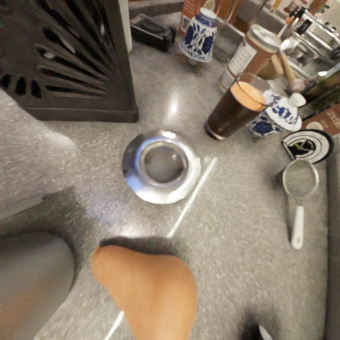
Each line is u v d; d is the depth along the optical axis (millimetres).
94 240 125
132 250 117
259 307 139
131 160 130
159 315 71
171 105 223
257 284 148
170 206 157
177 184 132
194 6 278
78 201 134
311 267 175
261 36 195
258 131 217
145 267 95
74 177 141
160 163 175
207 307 127
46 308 75
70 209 129
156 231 143
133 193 152
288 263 169
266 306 141
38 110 137
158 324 69
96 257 102
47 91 120
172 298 77
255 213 185
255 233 173
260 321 134
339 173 252
